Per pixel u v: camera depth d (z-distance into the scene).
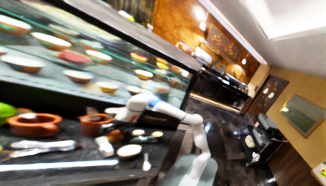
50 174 0.367
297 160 1.596
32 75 0.452
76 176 0.395
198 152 1.408
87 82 0.561
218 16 2.335
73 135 0.477
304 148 1.586
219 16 2.291
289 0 1.104
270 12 1.458
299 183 1.464
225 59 3.024
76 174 0.399
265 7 1.435
